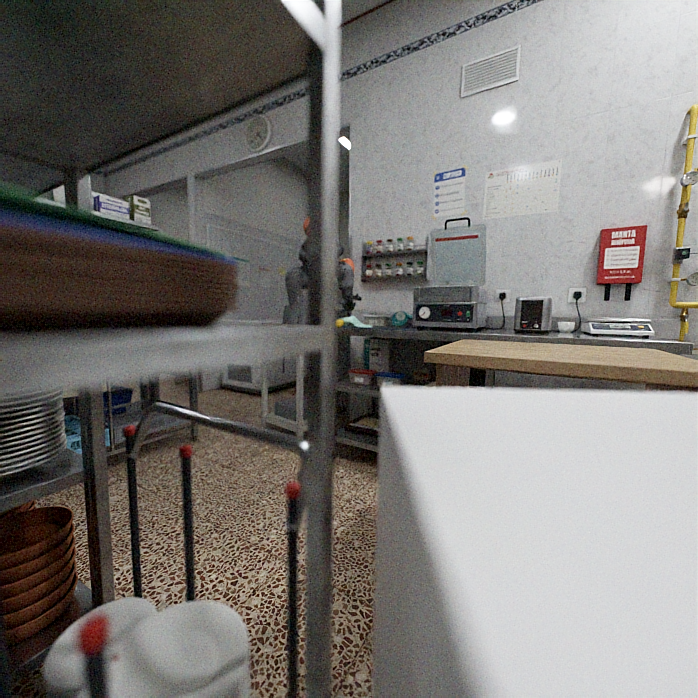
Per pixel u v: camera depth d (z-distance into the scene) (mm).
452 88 2176
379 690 380
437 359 875
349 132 2675
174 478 1853
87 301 278
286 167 4819
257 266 4454
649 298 1759
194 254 349
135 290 311
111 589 797
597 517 160
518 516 160
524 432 276
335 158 390
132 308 298
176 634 503
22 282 241
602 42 1775
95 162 661
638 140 1732
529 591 116
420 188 2335
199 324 391
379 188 2493
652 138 1704
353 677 855
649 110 1702
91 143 586
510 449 240
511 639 99
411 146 2344
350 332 1960
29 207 256
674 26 1632
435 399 379
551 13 1877
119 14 329
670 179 1682
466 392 416
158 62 392
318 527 421
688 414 337
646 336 1503
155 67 400
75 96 457
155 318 336
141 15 330
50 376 175
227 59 385
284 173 4791
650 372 662
